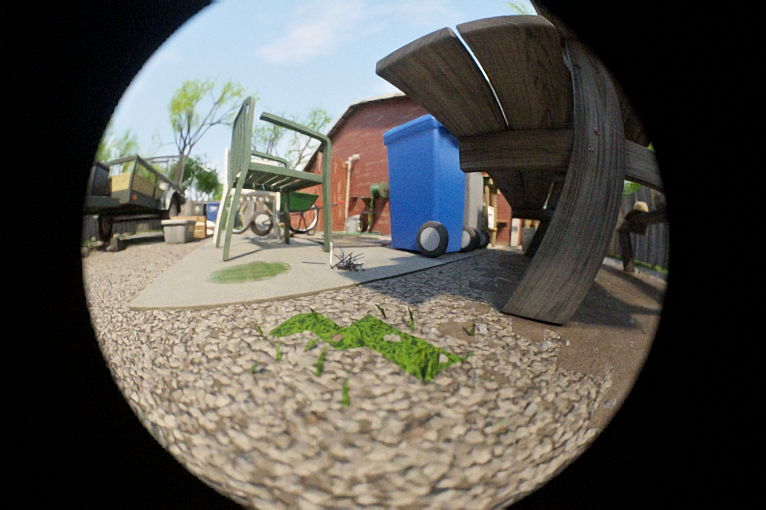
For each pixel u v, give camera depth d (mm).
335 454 66
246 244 1134
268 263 611
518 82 135
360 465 58
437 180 943
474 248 1287
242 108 600
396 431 92
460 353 193
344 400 119
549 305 217
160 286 216
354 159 4939
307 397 123
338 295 395
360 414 111
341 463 58
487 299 375
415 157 1023
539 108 167
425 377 161
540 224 1062
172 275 302
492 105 219
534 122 213
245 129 599
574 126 139
